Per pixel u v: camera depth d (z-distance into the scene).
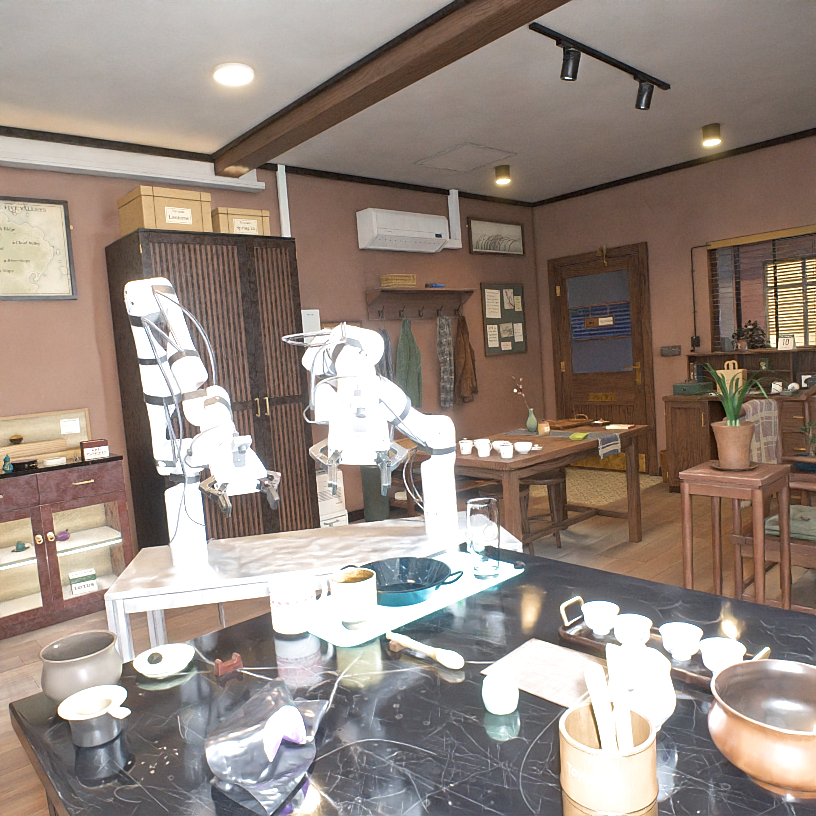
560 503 4.524
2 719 2.502
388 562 1.342
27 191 3.663
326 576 1.607
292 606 1.103
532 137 4.547
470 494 5.877
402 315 5.531
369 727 0.819
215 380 1.526
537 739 0.766
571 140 4.677
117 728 0.835
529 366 6.721
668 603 1.125
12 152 3.599
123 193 4.020
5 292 3.591
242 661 1.031
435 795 0.681
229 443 1.364
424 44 2.841
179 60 2.988
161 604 1.546
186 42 2.826
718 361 5.473
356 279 5.234
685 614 1.074
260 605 3.550
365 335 1.245
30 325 3.687
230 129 3.938
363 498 5.137
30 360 3.689
